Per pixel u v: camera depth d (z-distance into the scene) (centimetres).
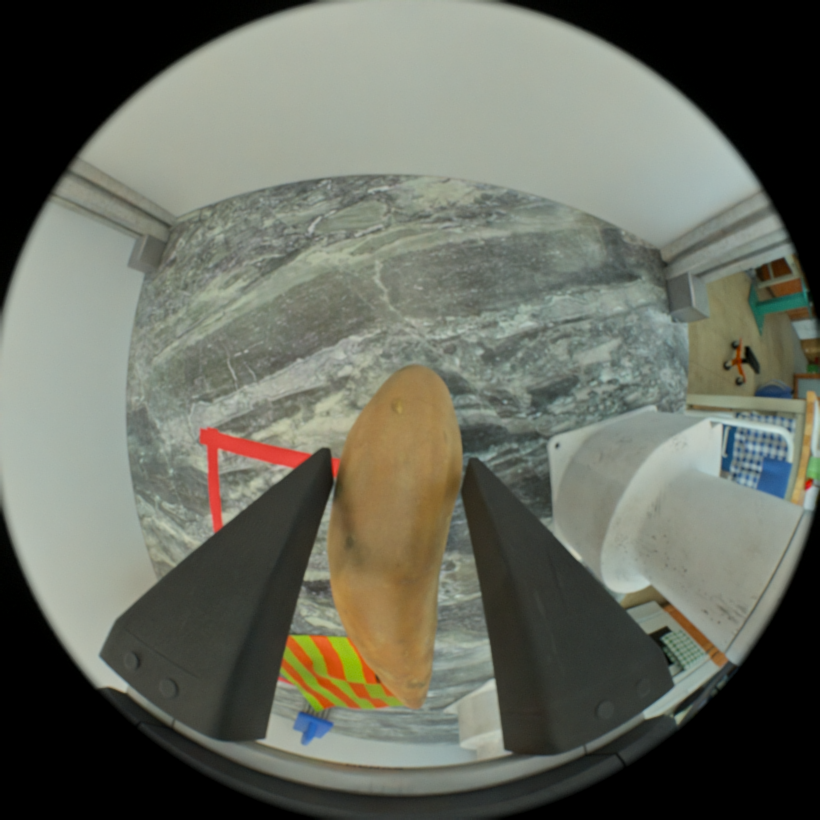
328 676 20.4
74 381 12.7
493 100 8.1
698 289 12.9
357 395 19.2
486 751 11.6
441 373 18.7
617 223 16.0
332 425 19.5
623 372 17.7
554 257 17.4
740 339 79.5
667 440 10.7
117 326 17.9
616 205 13.8
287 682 23.3
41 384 7.8
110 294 15.5
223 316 19.5
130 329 20.2
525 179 15.3
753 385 88.0
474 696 20.3
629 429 14.7
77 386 13.2
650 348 17.2
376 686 21.4
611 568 11.4
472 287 18.1
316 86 7.3
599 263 17.1
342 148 14.1
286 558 5.6
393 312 18.6
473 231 17.7
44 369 8.0
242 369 19.7
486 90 7.4
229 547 5.1
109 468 18.4
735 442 52.0
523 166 13.8
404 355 18.8
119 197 9.5
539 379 18.3
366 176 17.8
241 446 20.2
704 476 8.2
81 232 7.7
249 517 6.2
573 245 17.1
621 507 11.1
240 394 19.9
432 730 22.9
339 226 18.3
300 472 8.5
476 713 17.4
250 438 20.1
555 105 6.9
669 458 10.7
